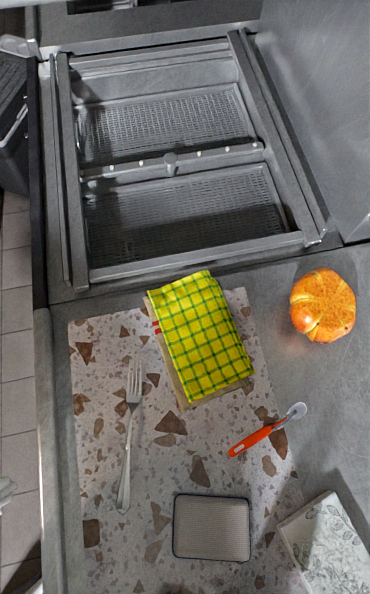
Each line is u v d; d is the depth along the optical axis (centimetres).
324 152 71.9
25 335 150.5
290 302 58.9
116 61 89.4
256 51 93.6
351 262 65.6
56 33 91.0
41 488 48.6
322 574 44.6
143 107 97.6
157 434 53.5
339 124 65.7
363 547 45.9
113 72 95.9
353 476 51.6
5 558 119.6
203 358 57.3
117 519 49.1
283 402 55.6
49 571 44.9
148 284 66.6
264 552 47.7
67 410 54.8
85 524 48.8
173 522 47.9
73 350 58.4
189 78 96.7
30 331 151.2
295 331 60.2
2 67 156.4
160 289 62.6
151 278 67.0
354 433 53.9
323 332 54.5
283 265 65.2
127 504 49.4
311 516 47.1
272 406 55.3
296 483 51.1
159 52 89.7
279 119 78.1
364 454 52.7
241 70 86.4
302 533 46.3
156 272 67.6
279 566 47.1
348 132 63.5
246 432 53.7
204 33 94.4
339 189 68.9
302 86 76.1
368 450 53.0
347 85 61.7
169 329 59.0
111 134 93.7
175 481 51.0
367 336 60.0
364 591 44.0
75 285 63.1
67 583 46.2
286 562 47.3
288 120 83.7
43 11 94.6
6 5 22.5
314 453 52.7
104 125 94.8
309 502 49.8
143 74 92.9
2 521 123.8
